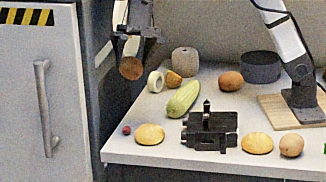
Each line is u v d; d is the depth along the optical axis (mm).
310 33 2298
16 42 1924
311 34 2298
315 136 1964
